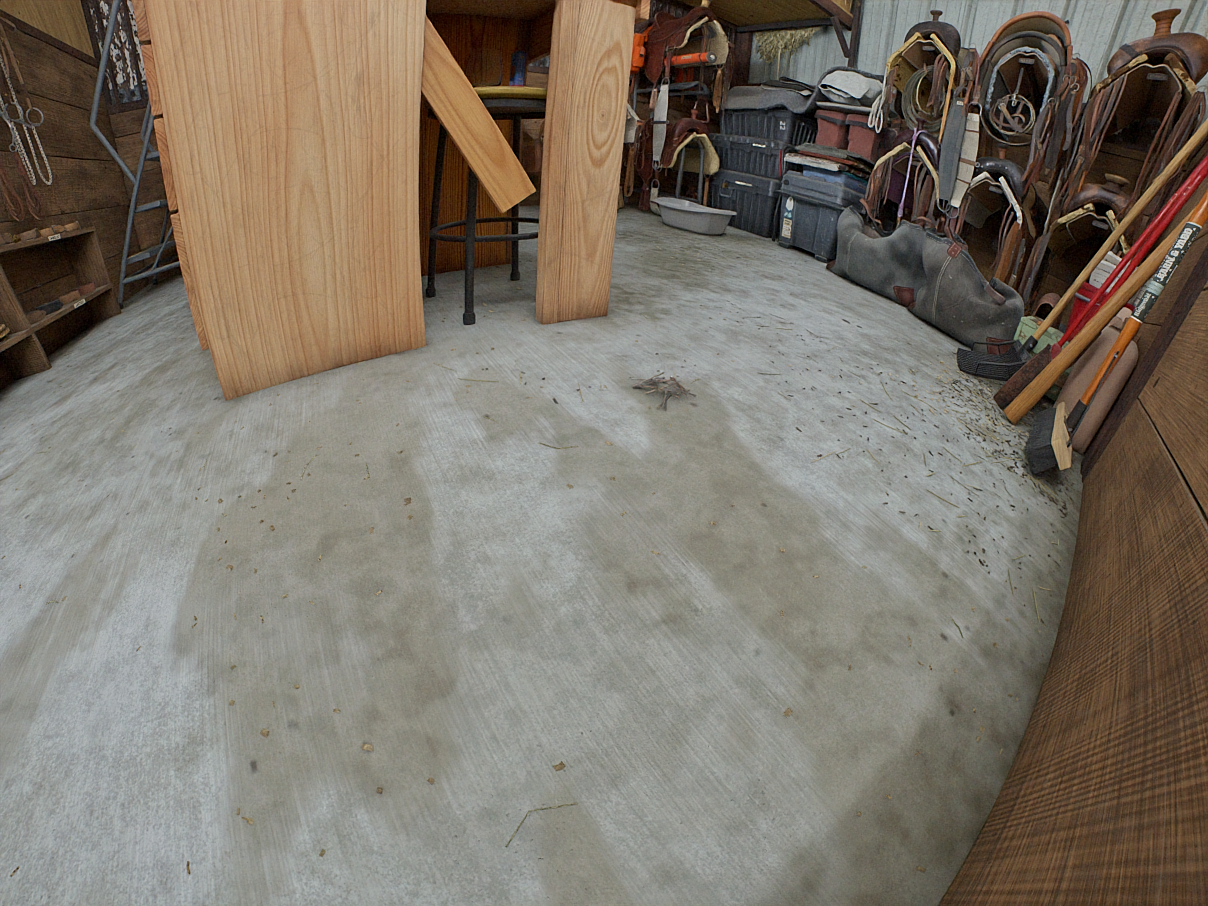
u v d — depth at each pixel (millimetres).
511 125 1188
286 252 624
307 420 658
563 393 774
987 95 1246
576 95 724
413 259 779
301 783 243
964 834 215
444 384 775
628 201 3542
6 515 345
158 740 221
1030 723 282
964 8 1376
